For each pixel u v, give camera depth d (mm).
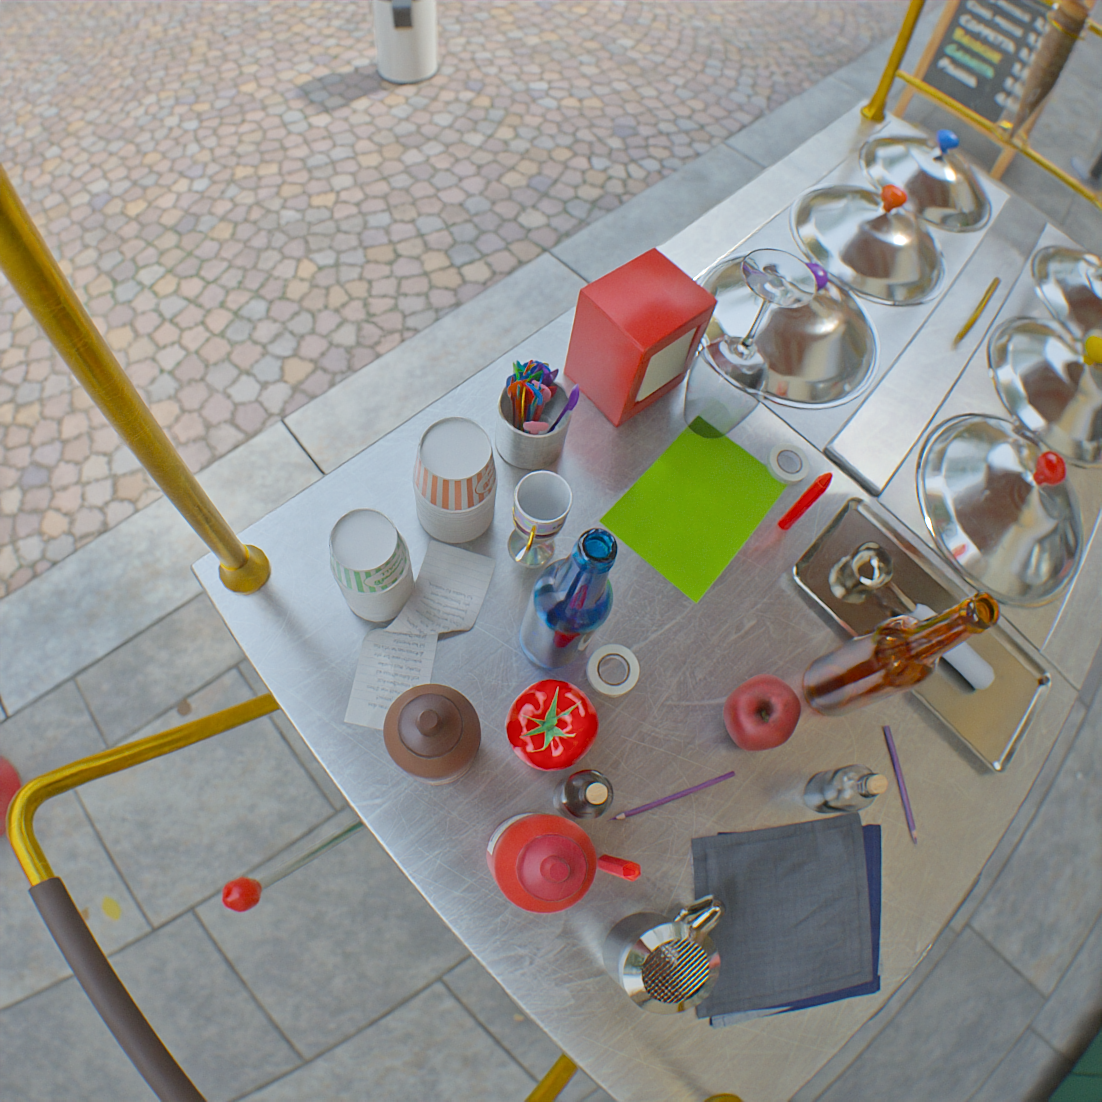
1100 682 1188
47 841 1176
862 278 826
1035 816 1033
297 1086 875
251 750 1322
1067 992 712
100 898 1108
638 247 2184
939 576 584
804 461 679
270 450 1783
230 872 1160
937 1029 778
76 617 1507
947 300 808
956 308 799
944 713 503
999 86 2185
